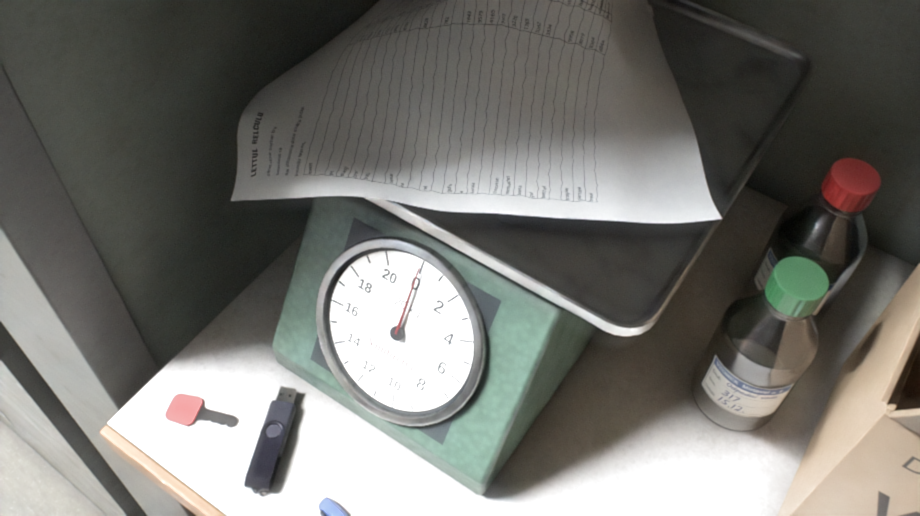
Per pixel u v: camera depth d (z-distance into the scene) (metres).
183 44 0.545
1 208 0.468
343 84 0.526
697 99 0.558
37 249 0.505
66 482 1.516
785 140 0.680
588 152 0.511
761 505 0.559
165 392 0.598
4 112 0.441
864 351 0.559
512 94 0.510
